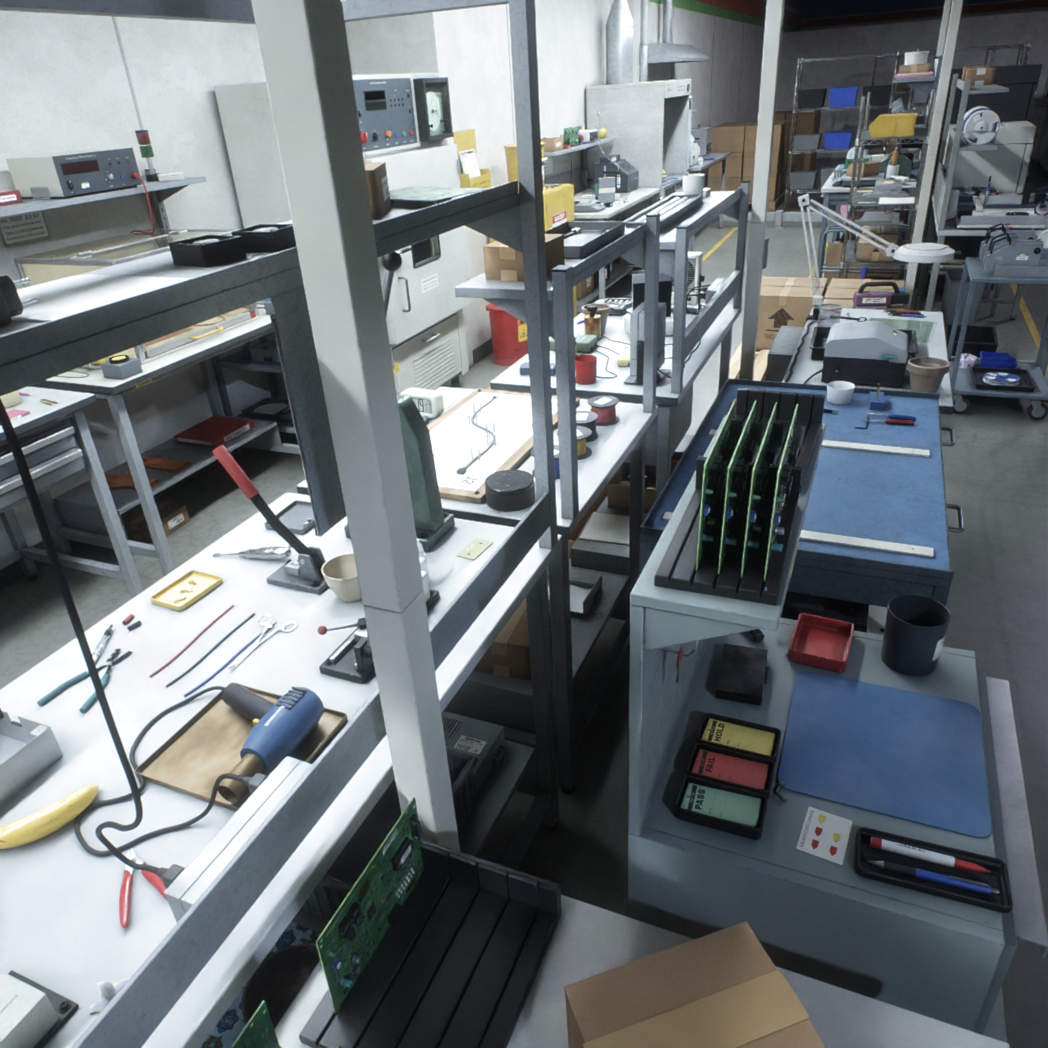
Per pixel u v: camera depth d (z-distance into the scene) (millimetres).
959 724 1176
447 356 5158
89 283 866
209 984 918
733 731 1172
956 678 1267
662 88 6934
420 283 4621
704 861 1010
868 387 2483
